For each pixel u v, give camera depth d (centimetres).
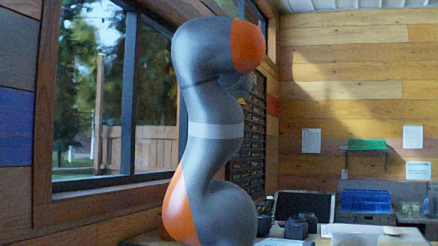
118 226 153.6
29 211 108.6
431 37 412.8
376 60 433.1
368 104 434.1
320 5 442.6
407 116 418.9
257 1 398.0
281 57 470.5
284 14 471.7
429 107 411.0
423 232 366.5
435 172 405.5
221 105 89.4
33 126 110.6
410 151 415.9
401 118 421.1
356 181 433.8
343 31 447.1
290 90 465.0
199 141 90.4
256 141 360.9
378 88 431.0
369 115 433.2
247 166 327.6
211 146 89.6
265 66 399.9
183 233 92.6
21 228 105.3
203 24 87.0
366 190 414.9
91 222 137.0
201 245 94.6
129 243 151.3
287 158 462.3
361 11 440.8
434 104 409.3
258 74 366.6
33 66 110.2
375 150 429.0
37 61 111.6
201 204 90.9
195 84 88.5
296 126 460.5
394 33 427.2
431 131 409.1
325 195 401.3
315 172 450.5
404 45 422.9
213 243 93.5
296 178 457.5
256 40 87.9
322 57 454.1
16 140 104.3
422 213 399.9
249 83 123.6
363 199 370.2
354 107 439.3
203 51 86.8
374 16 435.5
